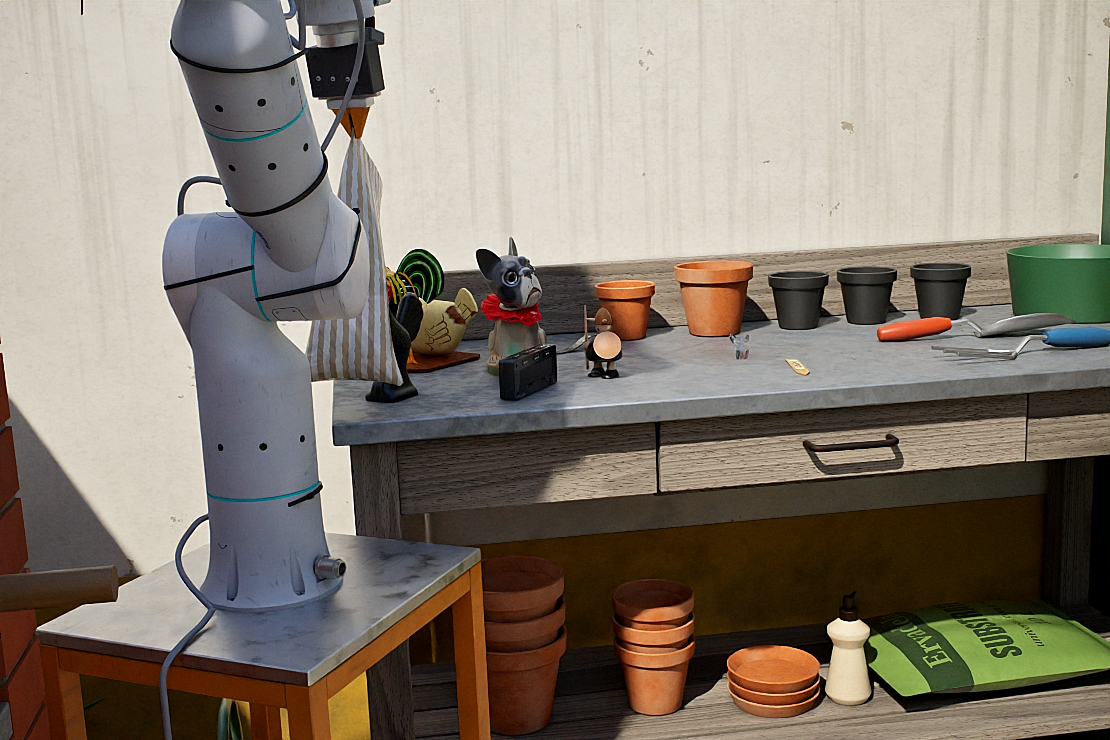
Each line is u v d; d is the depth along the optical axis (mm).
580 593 2355
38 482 2169
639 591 2114
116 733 2269
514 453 1703
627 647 2035
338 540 1609
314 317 1361
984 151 2317
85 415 2160
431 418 1636
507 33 2149
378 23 2114
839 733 1968
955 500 2440
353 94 1614
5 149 2062
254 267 1323
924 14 2252
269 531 1382
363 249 1391
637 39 2184
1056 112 2324
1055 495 2410
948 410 1783
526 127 2183
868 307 2176
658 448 1738
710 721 2025
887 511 2419
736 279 2093
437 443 1684
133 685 2258
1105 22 2306
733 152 2246
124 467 2186
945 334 2067
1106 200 2344
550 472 1716
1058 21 2292
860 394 1720
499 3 2137
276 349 1373
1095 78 2323
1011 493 2455
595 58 2179
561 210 2219
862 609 2449
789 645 2302
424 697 2153
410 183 2170
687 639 2044
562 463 1716
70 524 2190
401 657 1722
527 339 1887
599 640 2378
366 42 1593
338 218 1312
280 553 1389
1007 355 1833
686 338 2132
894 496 2418
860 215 2304
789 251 2272
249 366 1348
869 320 2184
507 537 2316
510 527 2313
